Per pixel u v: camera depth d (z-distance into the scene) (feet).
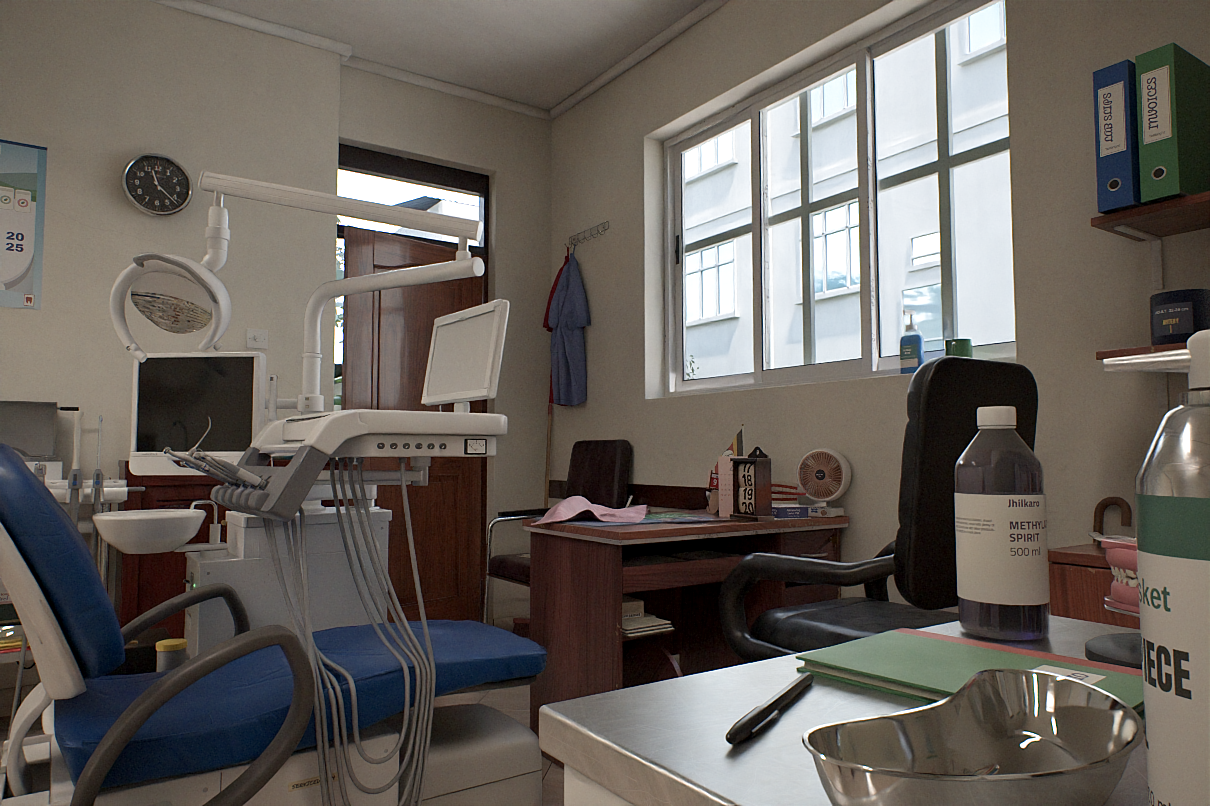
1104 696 1.366
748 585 6.787
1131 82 6.049
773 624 6.894
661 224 12.769
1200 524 0.798
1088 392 7.077
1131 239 6.837
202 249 11.305
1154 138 5.863
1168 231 6.466
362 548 7.432
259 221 11.751
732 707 1.655
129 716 4.387
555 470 14.548
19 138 10.190
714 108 11.636
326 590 7.231
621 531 7.337
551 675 8.311
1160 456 0.850
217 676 5.763
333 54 12.495
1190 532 0.805
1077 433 7.142
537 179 14.843
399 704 5.497
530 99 14.457
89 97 10.639
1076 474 7.137
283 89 12.042
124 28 10.910
